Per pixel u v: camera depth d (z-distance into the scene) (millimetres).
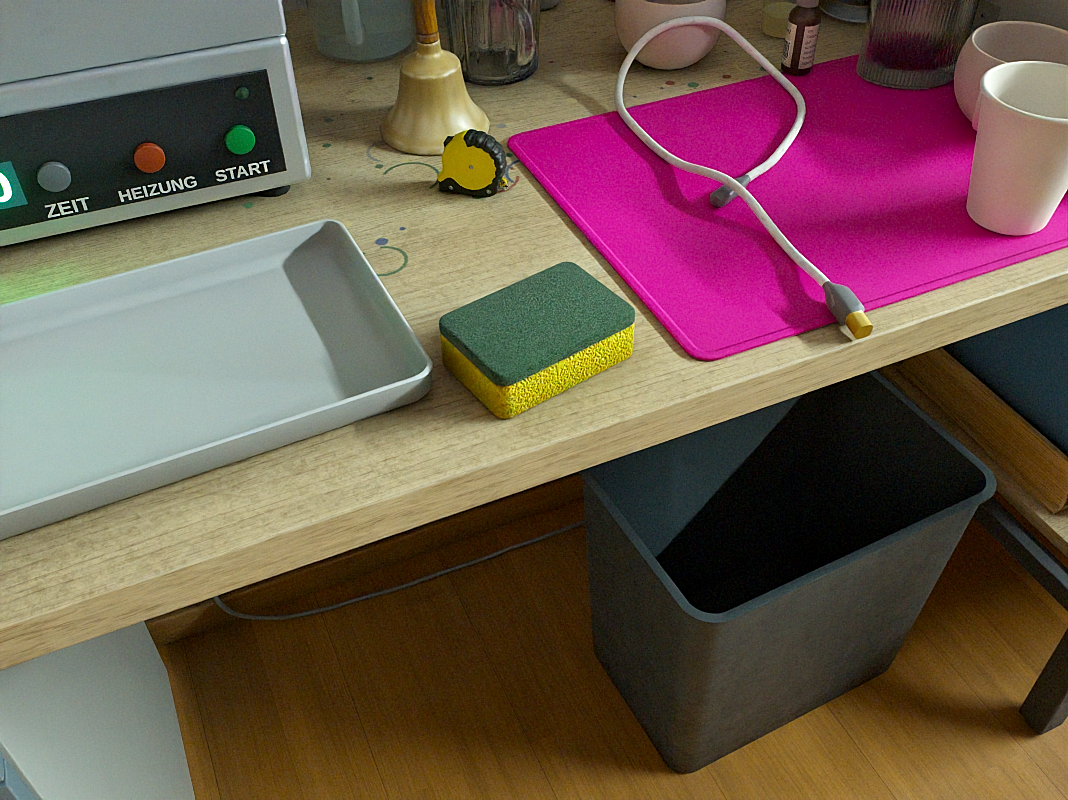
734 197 699
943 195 706
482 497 545
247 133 662
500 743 1348
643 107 802
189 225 694
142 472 503
